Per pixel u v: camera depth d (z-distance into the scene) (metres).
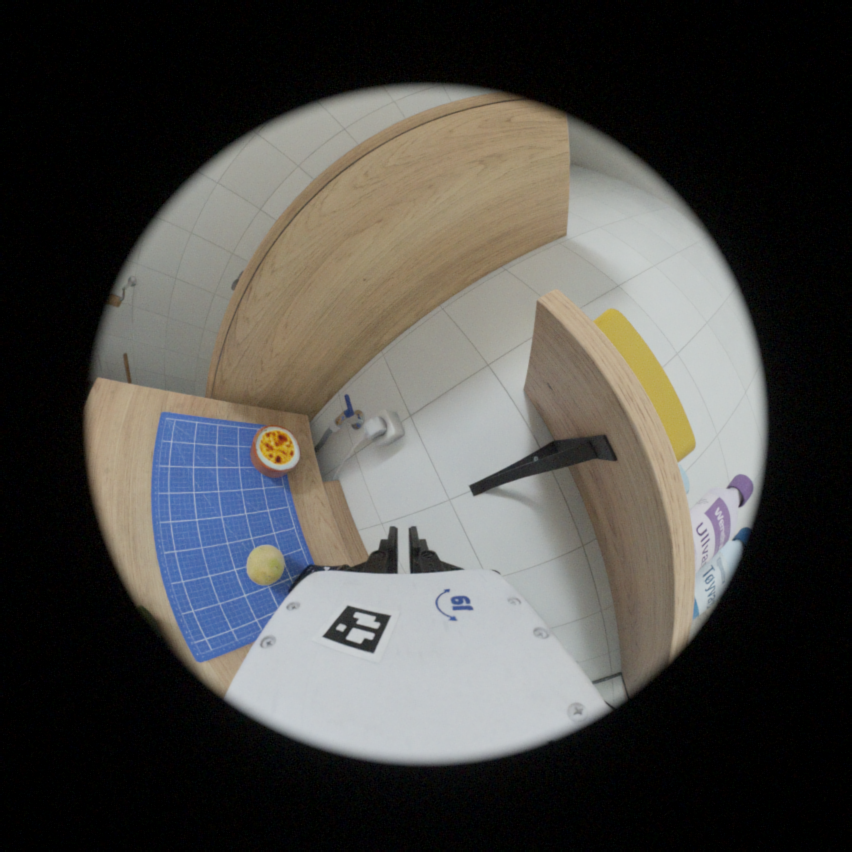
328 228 0.157
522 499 0.282
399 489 0.396
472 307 0.363
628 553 0.095
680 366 0.140
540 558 0.246
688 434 0.053
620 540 0.112
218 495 0.196
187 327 0.335
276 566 0.191
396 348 0.447
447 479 0.350
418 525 0.365
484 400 0.334
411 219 0.191
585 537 0.216
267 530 0.249
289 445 0.361
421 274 0.304
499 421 0.318
